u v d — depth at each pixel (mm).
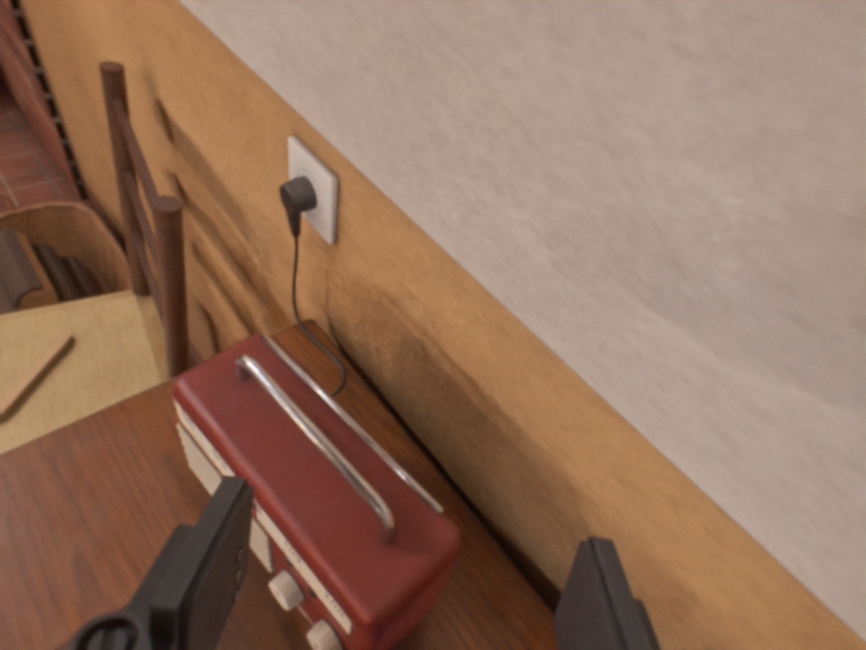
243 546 143
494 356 482
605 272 356
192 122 850
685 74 273
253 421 441
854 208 241
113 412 594
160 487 550
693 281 311
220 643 474
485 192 413
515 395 481
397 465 420
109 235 1620
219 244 990
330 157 568
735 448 332
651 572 433
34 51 1617
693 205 295
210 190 911
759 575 355
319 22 493
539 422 469
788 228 264
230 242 936
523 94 352
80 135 1643
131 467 559
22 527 511
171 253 730
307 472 420
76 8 1112
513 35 341
